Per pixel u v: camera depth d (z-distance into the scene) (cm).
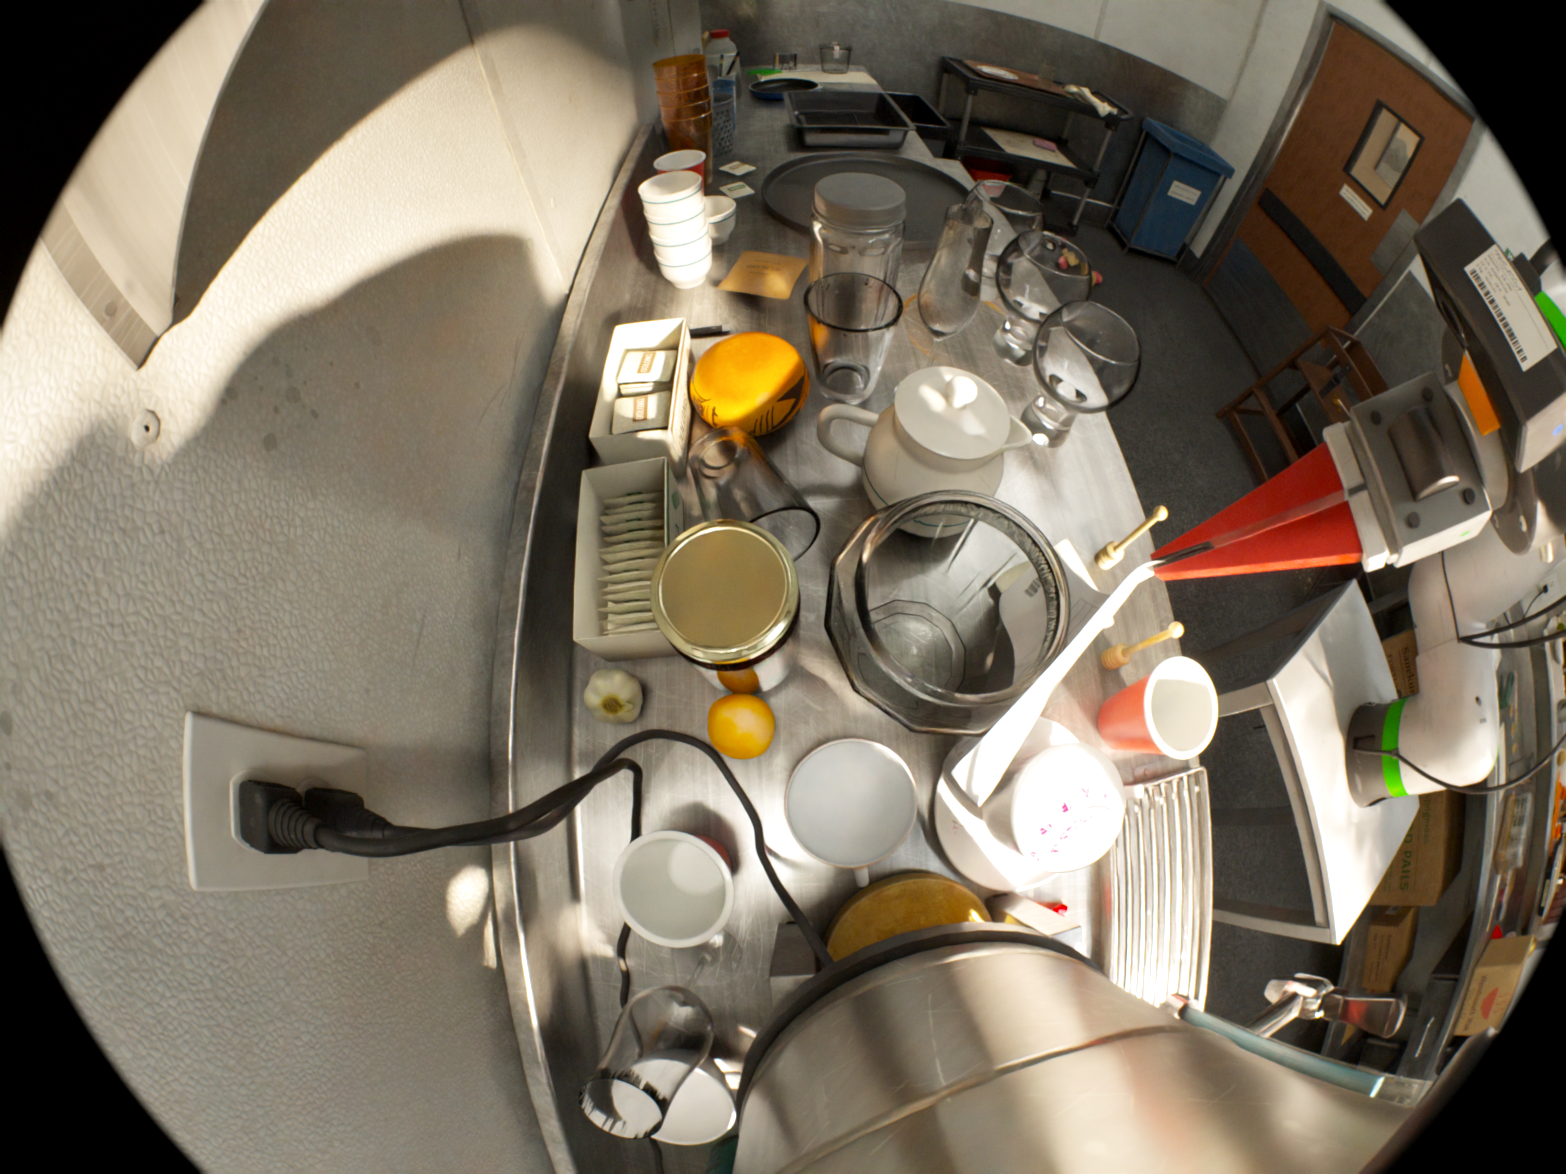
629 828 38.1
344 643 19.5
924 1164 7.1
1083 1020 12.0
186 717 8.9
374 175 16.0
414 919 20.0
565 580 42.4
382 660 22.4
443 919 22.5
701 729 41.0
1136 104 135.4
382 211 18.0
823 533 46.9
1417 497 8.8
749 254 59.6
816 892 36.4
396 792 21.7
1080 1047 10.1
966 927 24.0
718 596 28.9
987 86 122.5
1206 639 133.2
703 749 38.8
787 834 38.1
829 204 39.8
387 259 19.8
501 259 33.4
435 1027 17.5
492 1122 17.1
